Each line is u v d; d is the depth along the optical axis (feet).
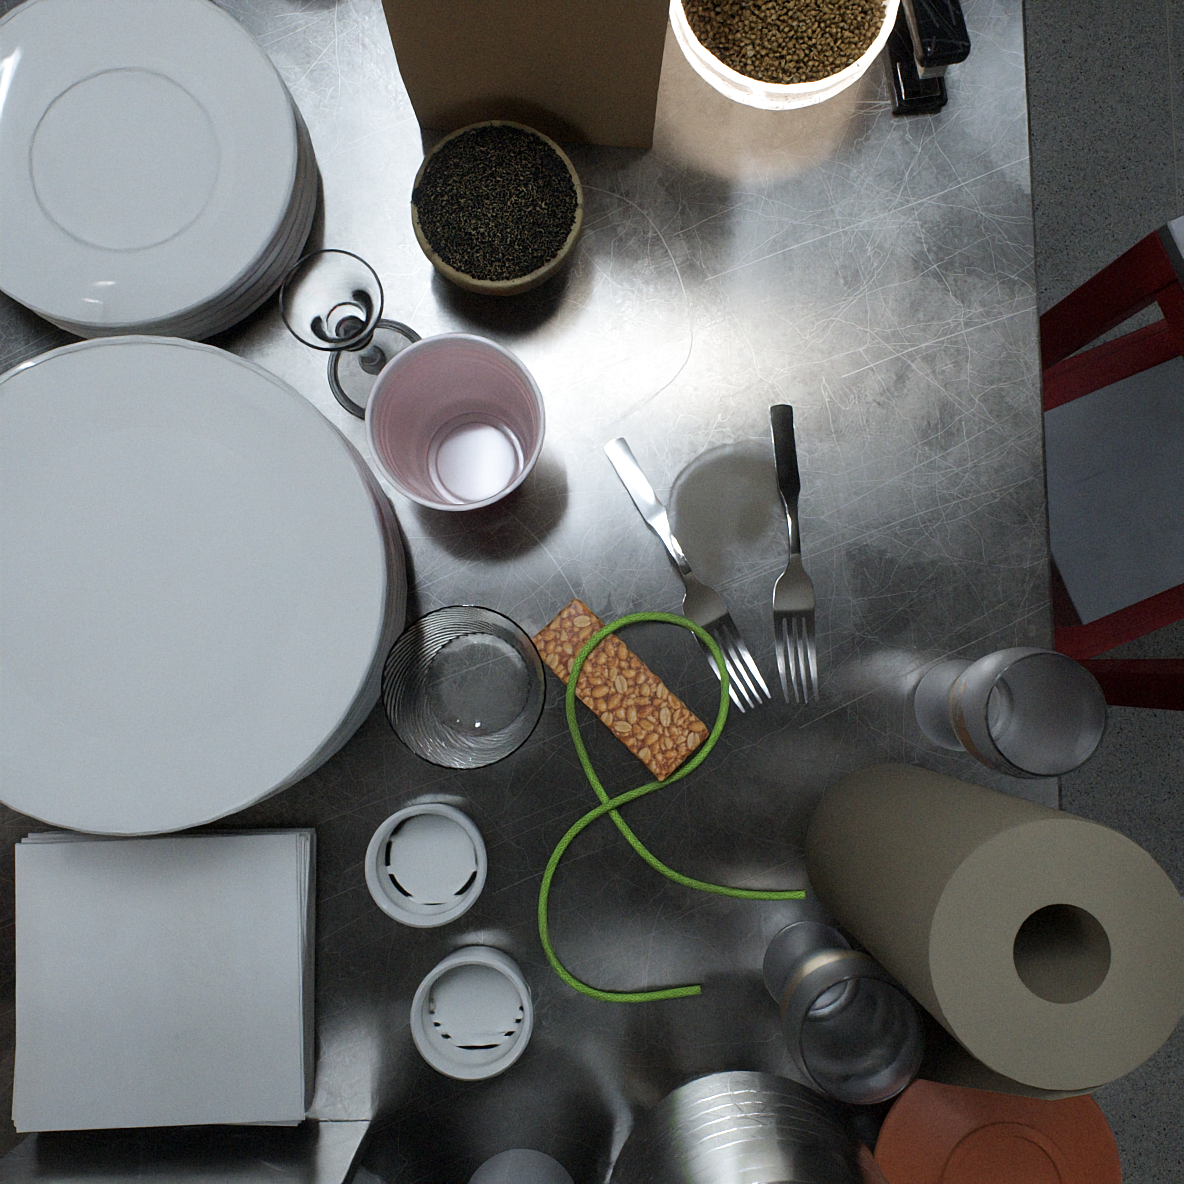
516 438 2.305
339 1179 1.963
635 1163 1.824
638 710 2.229
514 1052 2.113
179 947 2.109
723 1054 2.238
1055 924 1.639
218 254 2.116
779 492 2.309
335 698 1.942
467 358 1.997
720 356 2.324
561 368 2.317
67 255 2.132
